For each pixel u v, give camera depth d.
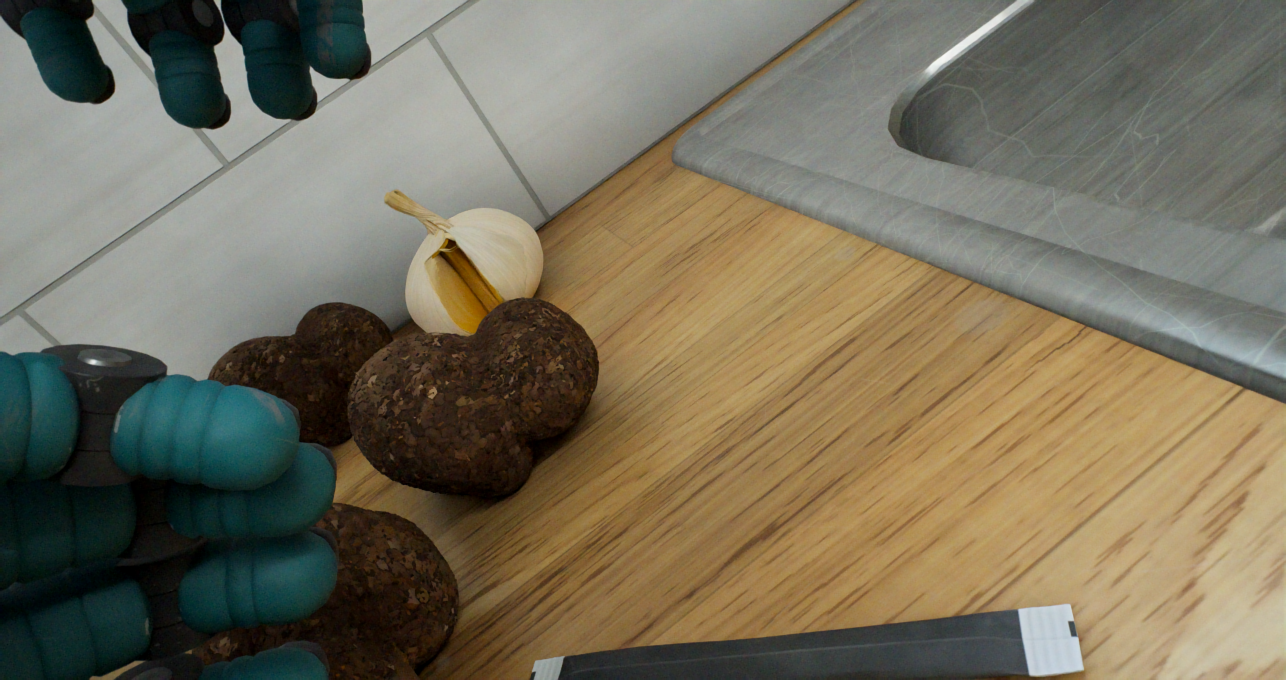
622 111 0.392
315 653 0.127
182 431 0.089
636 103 0.394
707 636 0.171
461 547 0.236
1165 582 0.134
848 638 0.148
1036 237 0.210
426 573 0.197
